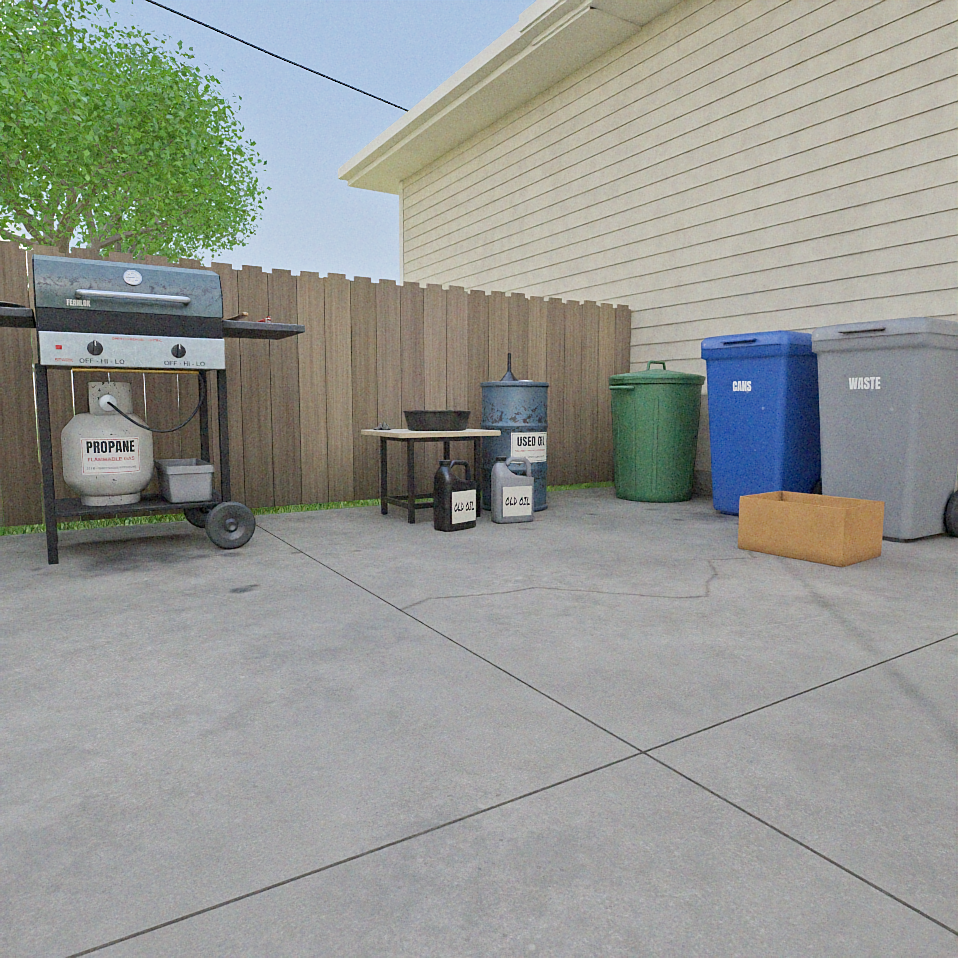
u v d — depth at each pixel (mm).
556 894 758
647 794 956
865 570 2265
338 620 1734
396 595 1964
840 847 837
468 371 4006
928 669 1407
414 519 3162
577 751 1077
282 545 2659
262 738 1116
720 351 3290
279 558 2433
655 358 4480
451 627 1682
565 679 1362
